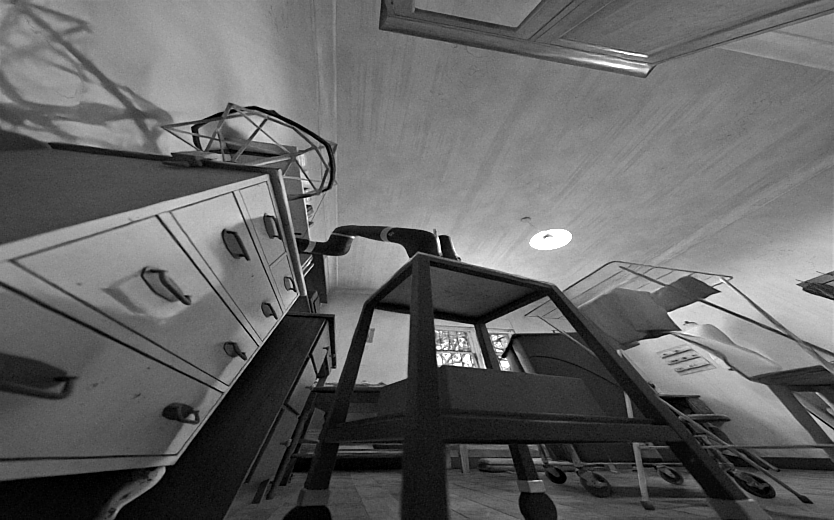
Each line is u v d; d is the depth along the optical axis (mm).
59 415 282
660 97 1854
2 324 221
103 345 311
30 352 244
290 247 795
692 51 930
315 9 1444
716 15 702
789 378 855
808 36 1513
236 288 567
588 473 867
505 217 2811
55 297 252
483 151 2189
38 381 255
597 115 1954
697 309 2882
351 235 1200
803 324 2150
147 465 432
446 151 2190
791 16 662
